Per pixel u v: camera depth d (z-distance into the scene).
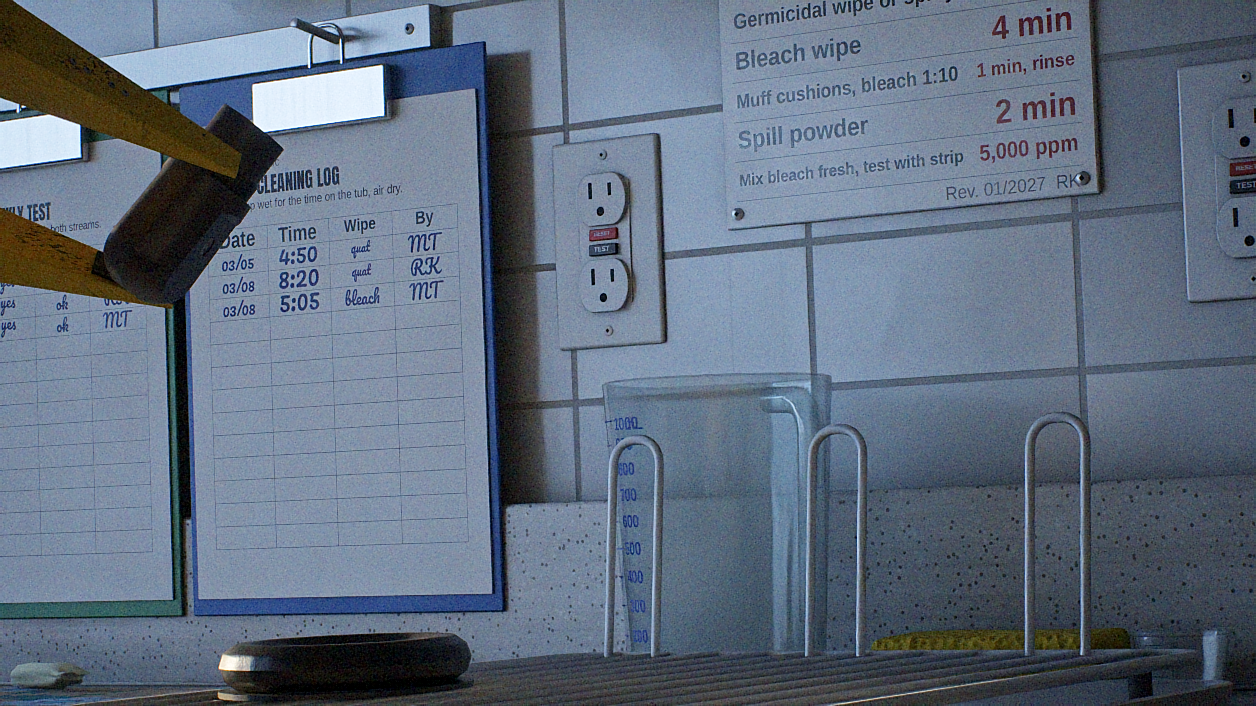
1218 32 1.381
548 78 1.602
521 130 1.611
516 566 1.582
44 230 1.060
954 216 1.458
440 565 1.606
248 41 1.712
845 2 1.493
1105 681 1.169
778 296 1.515
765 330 1.519
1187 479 1.364
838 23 1.495
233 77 1.721
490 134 1.623
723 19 1.535
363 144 1.644
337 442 1.650
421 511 1.614
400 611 1.623
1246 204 1.363
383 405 1.631
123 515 1.742
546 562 1.571
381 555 1.629
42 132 1.779
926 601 1.440
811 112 1.503
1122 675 1.062
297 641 1.080
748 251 1.526
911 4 1.471
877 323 1.481
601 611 1.549
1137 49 1.404
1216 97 1.377
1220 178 1.374
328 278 1.656
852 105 1.489
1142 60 1.403
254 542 1.683
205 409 1.707
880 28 1.481
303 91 1.662
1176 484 1.367
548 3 1.603
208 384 1.706
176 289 1.043
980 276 1.449
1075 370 1.418
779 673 1.102
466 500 1.597
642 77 1.567
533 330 1.603
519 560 1.581
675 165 1.553
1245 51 1.373
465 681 1.046
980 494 1.424
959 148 1.454
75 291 1.056
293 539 1.666
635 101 1.569
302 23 1.644
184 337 1.749
